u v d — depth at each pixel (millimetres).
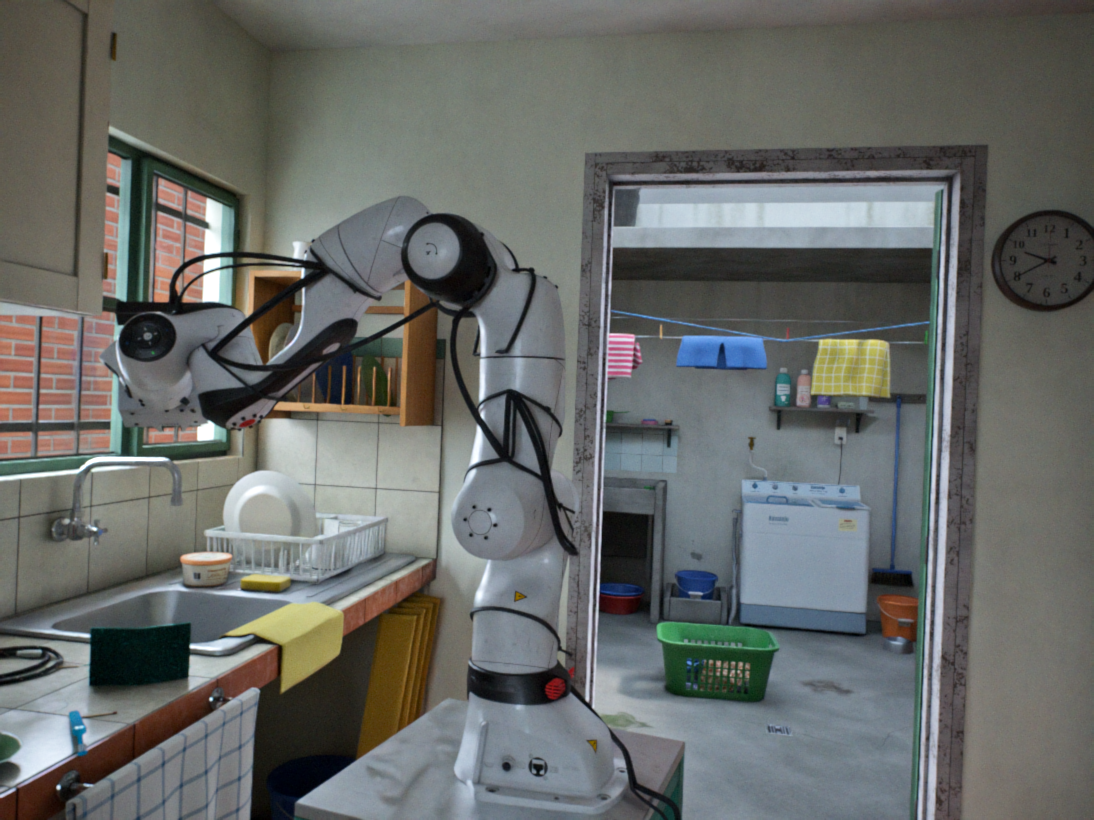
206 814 1226
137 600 1864
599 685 4050
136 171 2064
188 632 1347
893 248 4443
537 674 1004
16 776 985
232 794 1307
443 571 2456
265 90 2547
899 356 5554
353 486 2503
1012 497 2160
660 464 5852
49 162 1356
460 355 2449
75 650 1467
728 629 4218
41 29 1330
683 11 2210
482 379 1030
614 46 2365
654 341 5867
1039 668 2146
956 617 2182
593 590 2441
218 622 1908
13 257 1294
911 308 5541
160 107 2069
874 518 5580
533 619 1000
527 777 980
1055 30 2146
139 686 1301
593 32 2355
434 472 2453
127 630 1303
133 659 1305
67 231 1400
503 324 1007
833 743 3443
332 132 2530
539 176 2405
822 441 5646
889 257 4694
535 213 2407
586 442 2372
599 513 2438
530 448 986
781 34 2277
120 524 1973
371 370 2376
